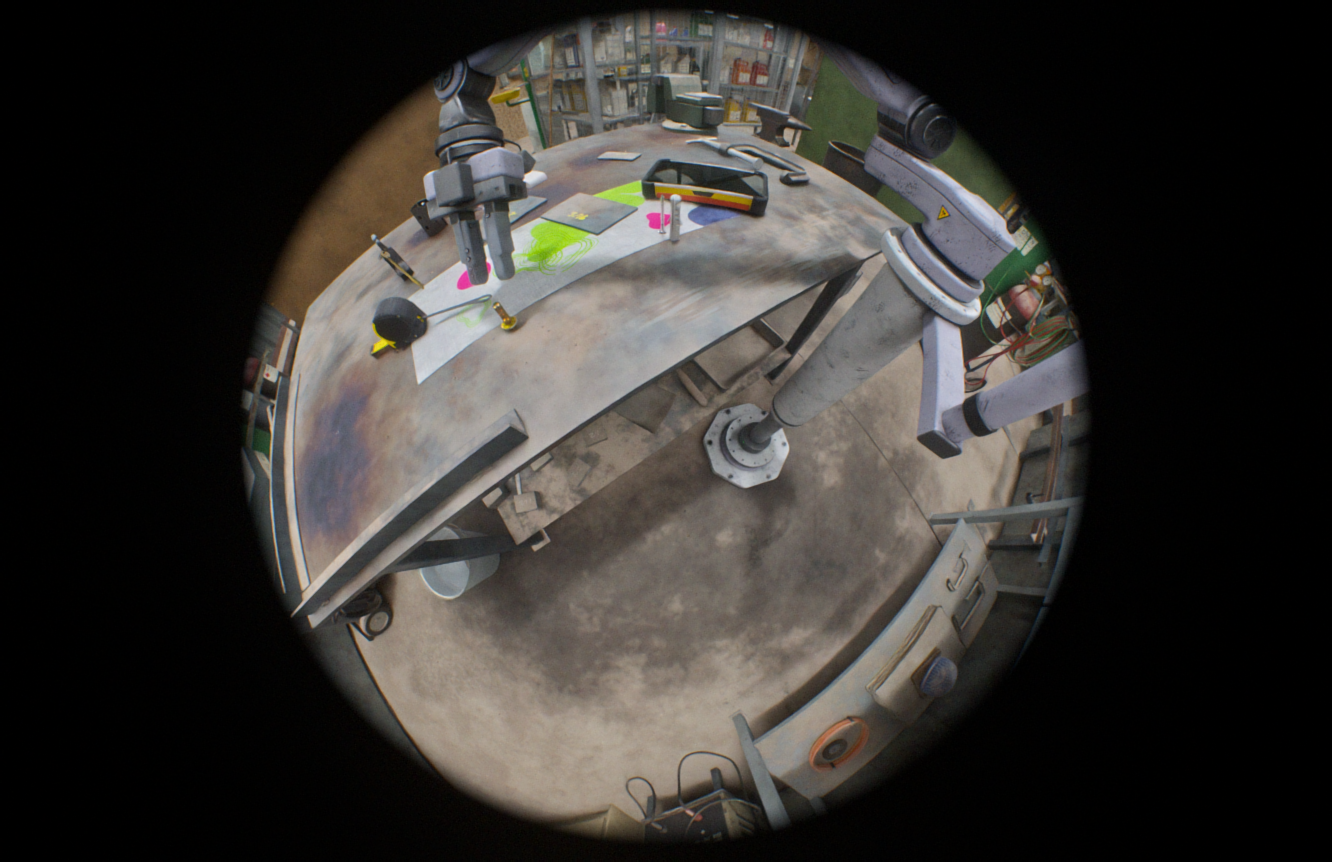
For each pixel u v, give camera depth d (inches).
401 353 11.34
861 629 34.38
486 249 13.84
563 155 19.55
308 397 10.59
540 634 34.81
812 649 33.87
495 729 27.05
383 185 25.85
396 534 8.07
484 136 5.18
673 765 26.35
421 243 15.17
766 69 48.95
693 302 11.96
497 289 12.45
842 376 16.77
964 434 5.92
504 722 27.93
